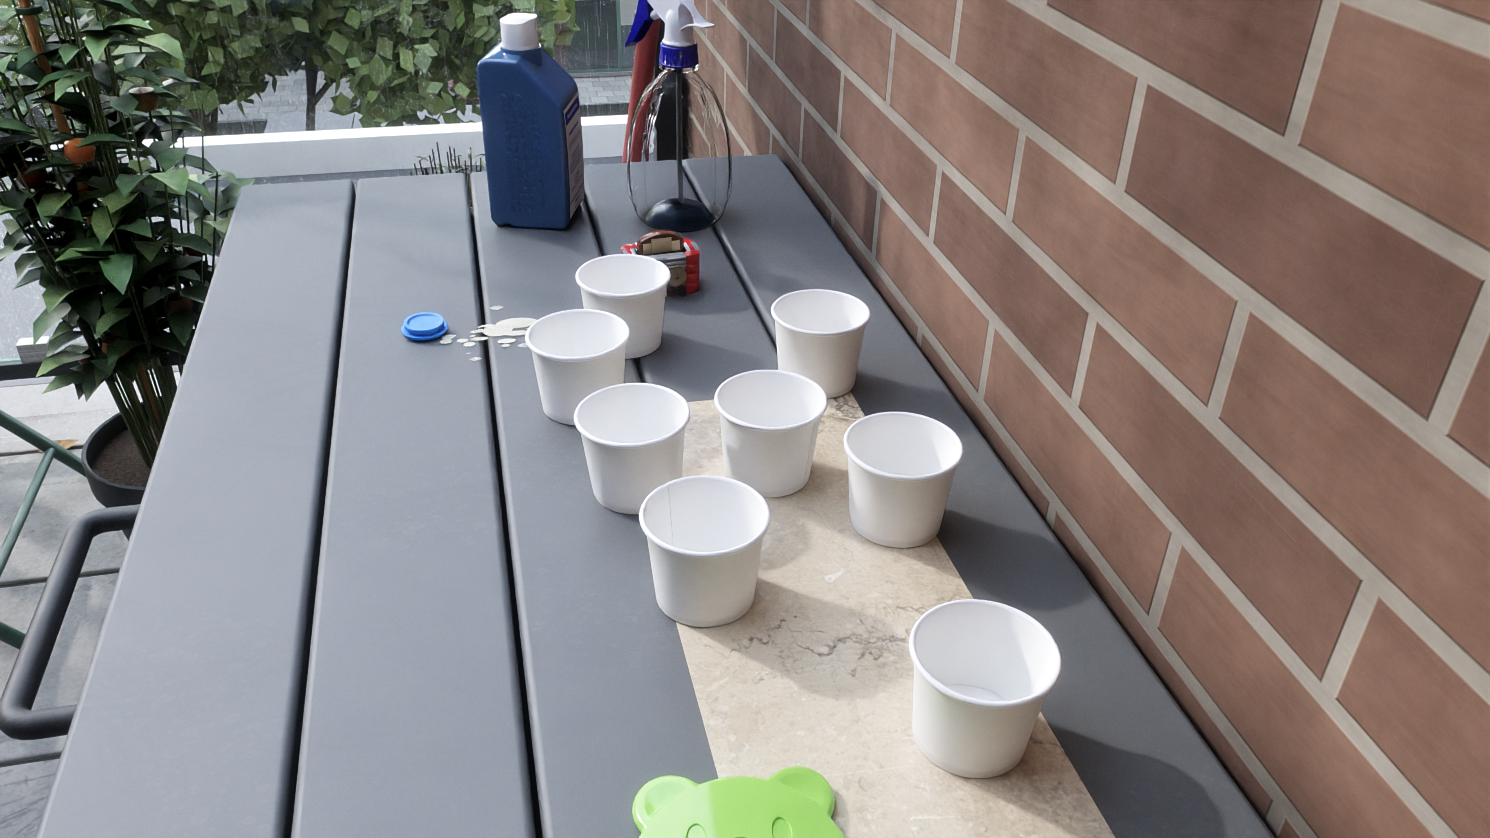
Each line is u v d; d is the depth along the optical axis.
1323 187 0.440
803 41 1.075
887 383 0.806
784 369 0.785
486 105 0.950
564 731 0.538
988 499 0.696
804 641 0.590
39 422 1.731
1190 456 0.544
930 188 0.816
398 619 0.597
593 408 0.684
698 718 0.546
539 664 0.573
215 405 0.761
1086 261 0.618
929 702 0.508
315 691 0.554
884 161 0.900
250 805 0.499
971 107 0.736
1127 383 0.591
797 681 0.567
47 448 1.555
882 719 0.548
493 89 0.942
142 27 1.066
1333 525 0.455
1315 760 0.480
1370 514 0.435
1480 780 0.397
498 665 0.572
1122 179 0.575
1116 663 0.584
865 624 0.602
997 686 0.554
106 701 0.546
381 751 0.525
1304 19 0.441
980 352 0.763
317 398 0.771
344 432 0.738
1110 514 0.621
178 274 1.211
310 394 0.775
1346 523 0.448
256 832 0.488
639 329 0.813
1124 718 0.553
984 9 0.704
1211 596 0.539
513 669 0.571
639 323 0.810
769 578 0.630
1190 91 0.514
